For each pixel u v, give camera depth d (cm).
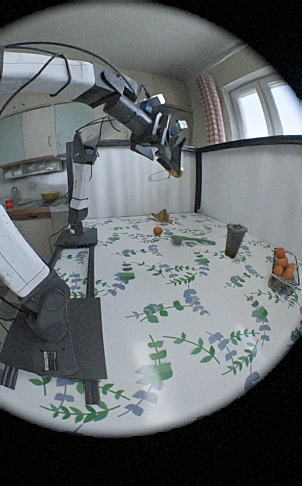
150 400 7.4
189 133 134.6
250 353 8.1
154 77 102.7
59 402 6.5
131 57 77.5
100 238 70.7
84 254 55.4
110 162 98.6
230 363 8.8
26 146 124.2
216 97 68.5
